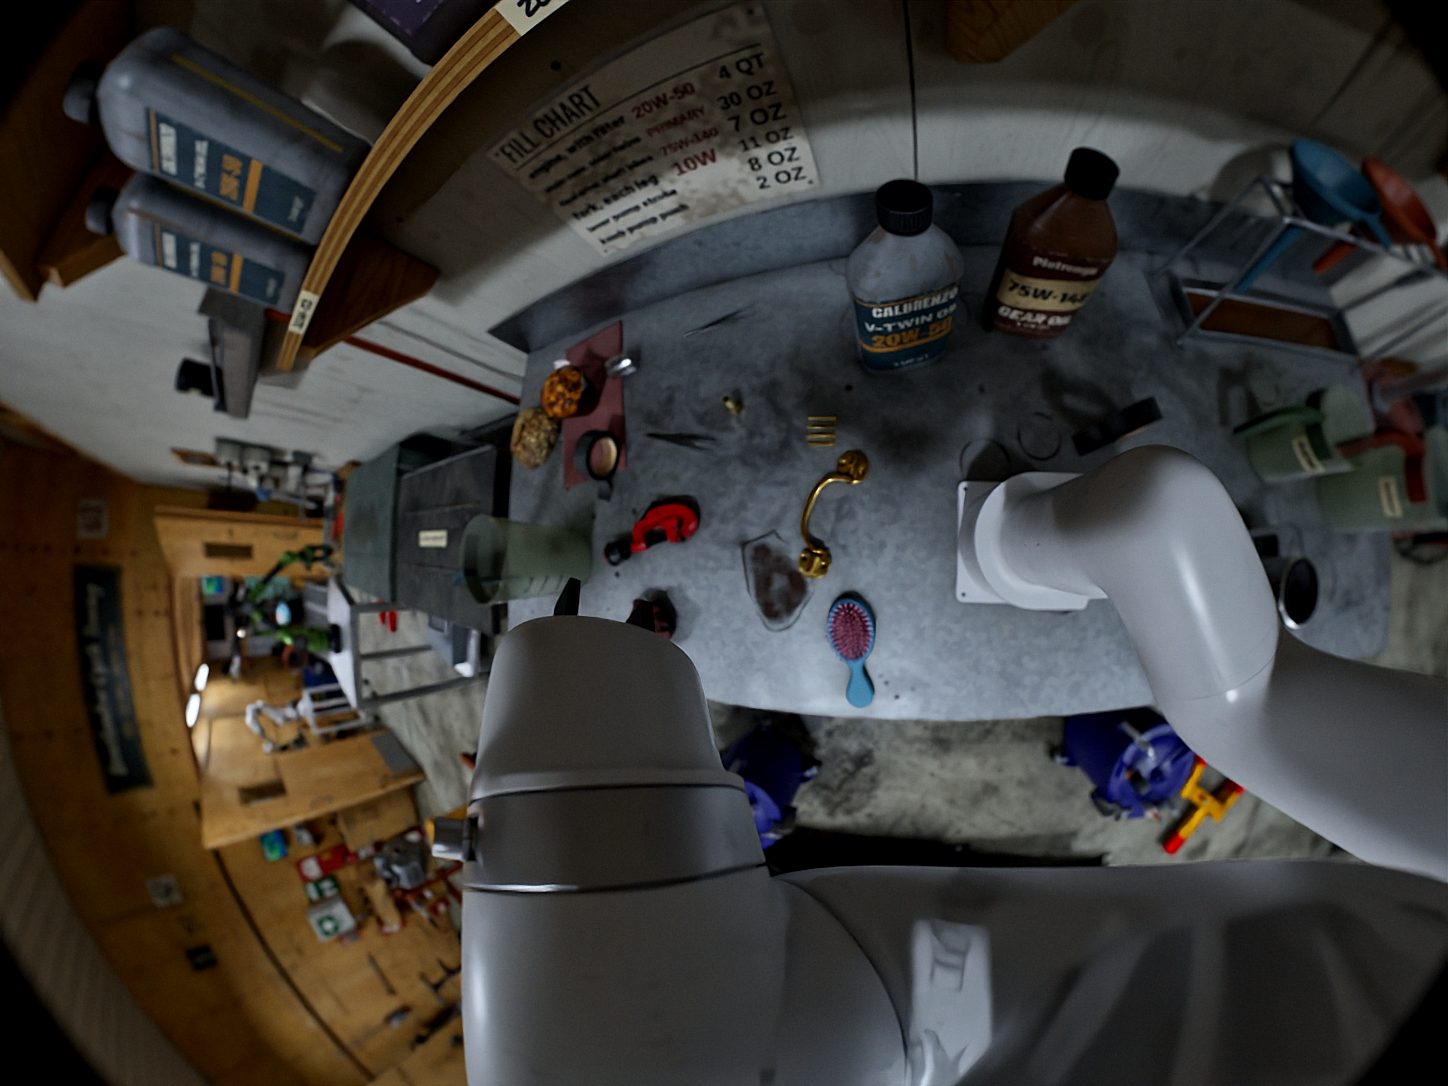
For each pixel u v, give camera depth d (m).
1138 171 0.161
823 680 0.405
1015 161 0.222
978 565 0.290
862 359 0.386
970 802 0.997
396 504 0.913
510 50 0.131
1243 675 0.064
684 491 0.491
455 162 0.225
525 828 0.050
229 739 1.771
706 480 0.480
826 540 0.417
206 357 0.302
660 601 0.476
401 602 0.833
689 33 0.144
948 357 0.373
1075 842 0.788
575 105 0.199
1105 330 0.291
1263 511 0.189
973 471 0.359
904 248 0.215
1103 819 0.759
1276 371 0.168
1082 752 0.726
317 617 3.624
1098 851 0.734
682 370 0.508
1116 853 0.694
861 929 0.051
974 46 0.102
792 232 0.389
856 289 0.262
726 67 0.177
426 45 0.058
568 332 0.602
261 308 0.232
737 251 0.428
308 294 0.154
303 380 0.536
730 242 0.410
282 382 0.509
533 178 0.274
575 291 0.489
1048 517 0.185
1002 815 0.938
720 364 0.485
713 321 0.485
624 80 0.182
